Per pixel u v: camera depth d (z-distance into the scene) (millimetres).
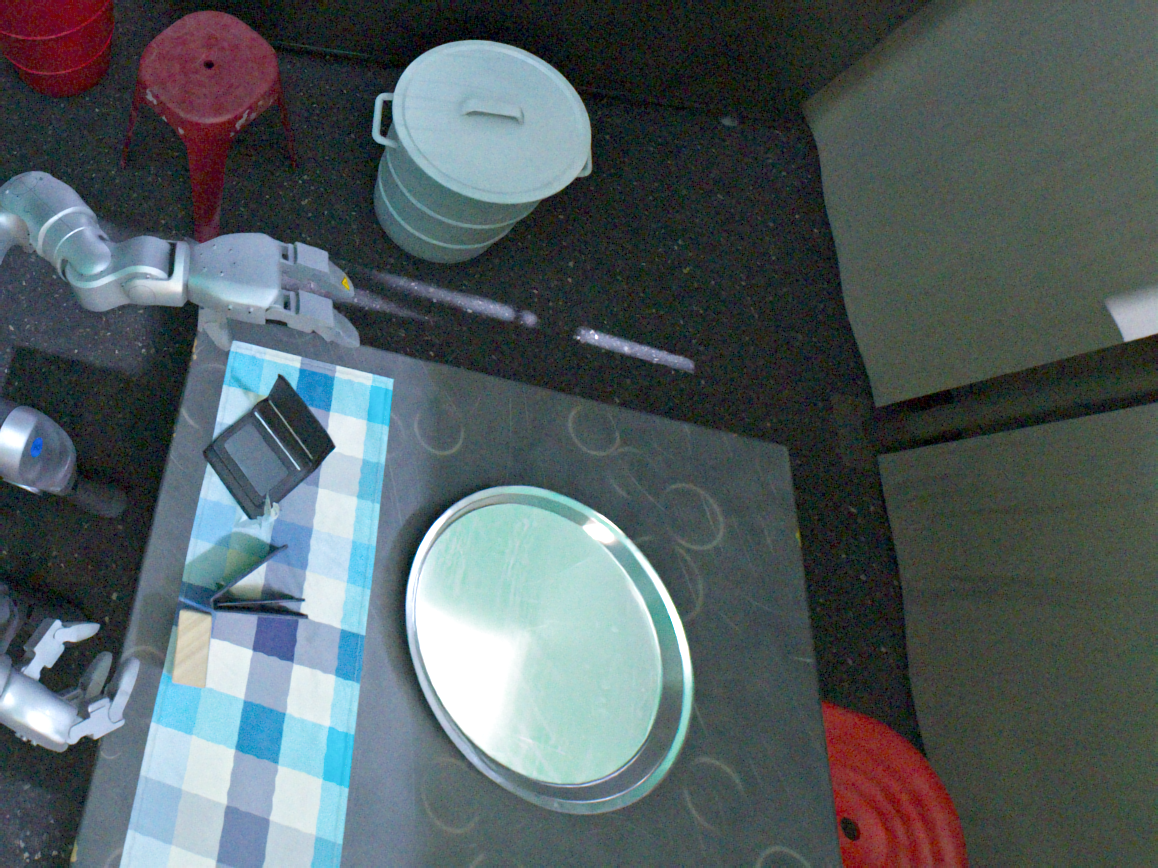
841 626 1477
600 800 784
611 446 977
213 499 966
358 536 939
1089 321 1251
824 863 776
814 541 1549
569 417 997
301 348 1056
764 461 961
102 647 1512
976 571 1339
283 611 900
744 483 950
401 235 1845
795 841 785
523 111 1576
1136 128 1226
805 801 800
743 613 883
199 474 982
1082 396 1236
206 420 1015
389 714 851
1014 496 1296
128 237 1946
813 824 791
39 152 2082
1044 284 1327
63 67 2006
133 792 827
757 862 778
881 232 1691
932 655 1378
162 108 1637
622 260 1858
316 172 2014
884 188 1697
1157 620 1069
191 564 932
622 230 1896
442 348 1772
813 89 1795
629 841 790
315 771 829
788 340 1747
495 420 999
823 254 1843
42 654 781
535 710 845
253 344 1062
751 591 894
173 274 702
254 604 908
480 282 1846
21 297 1879
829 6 1583
